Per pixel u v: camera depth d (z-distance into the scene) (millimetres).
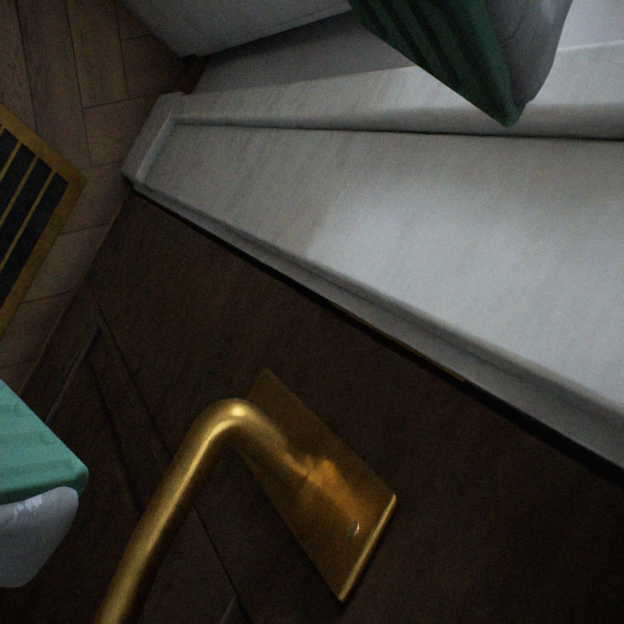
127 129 1433
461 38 78
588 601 276
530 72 89
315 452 443
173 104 1266
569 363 306
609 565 276
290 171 686
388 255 468
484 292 373
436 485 371
